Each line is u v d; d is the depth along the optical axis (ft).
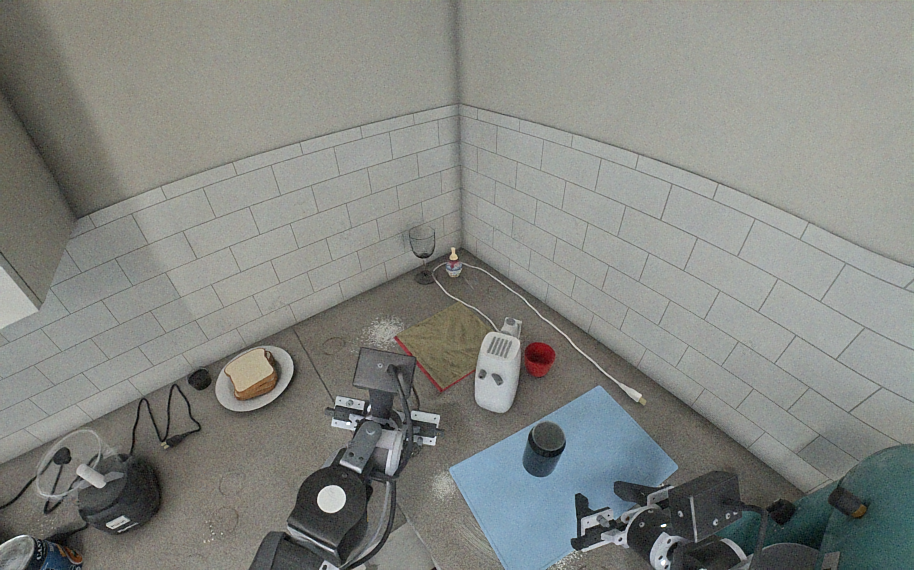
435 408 2.530
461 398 2.582
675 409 2.343
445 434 2.368
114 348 2.354
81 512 1.624
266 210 2.602
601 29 1.817
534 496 1.995
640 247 2.233
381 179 3.055
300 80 2.291
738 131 1.479
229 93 2.076
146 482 1.932
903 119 0.943
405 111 2.874
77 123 1.633
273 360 2.852
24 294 1.092
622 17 1.685
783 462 1.790
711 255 1.845
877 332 1.199
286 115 2.360
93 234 1.948
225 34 1.882
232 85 2.062
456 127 3.227
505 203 3.175
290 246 2.868
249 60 2.042
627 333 2.609
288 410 2.566
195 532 1.862
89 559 1.656
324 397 2.647
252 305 2.921
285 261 2.908
